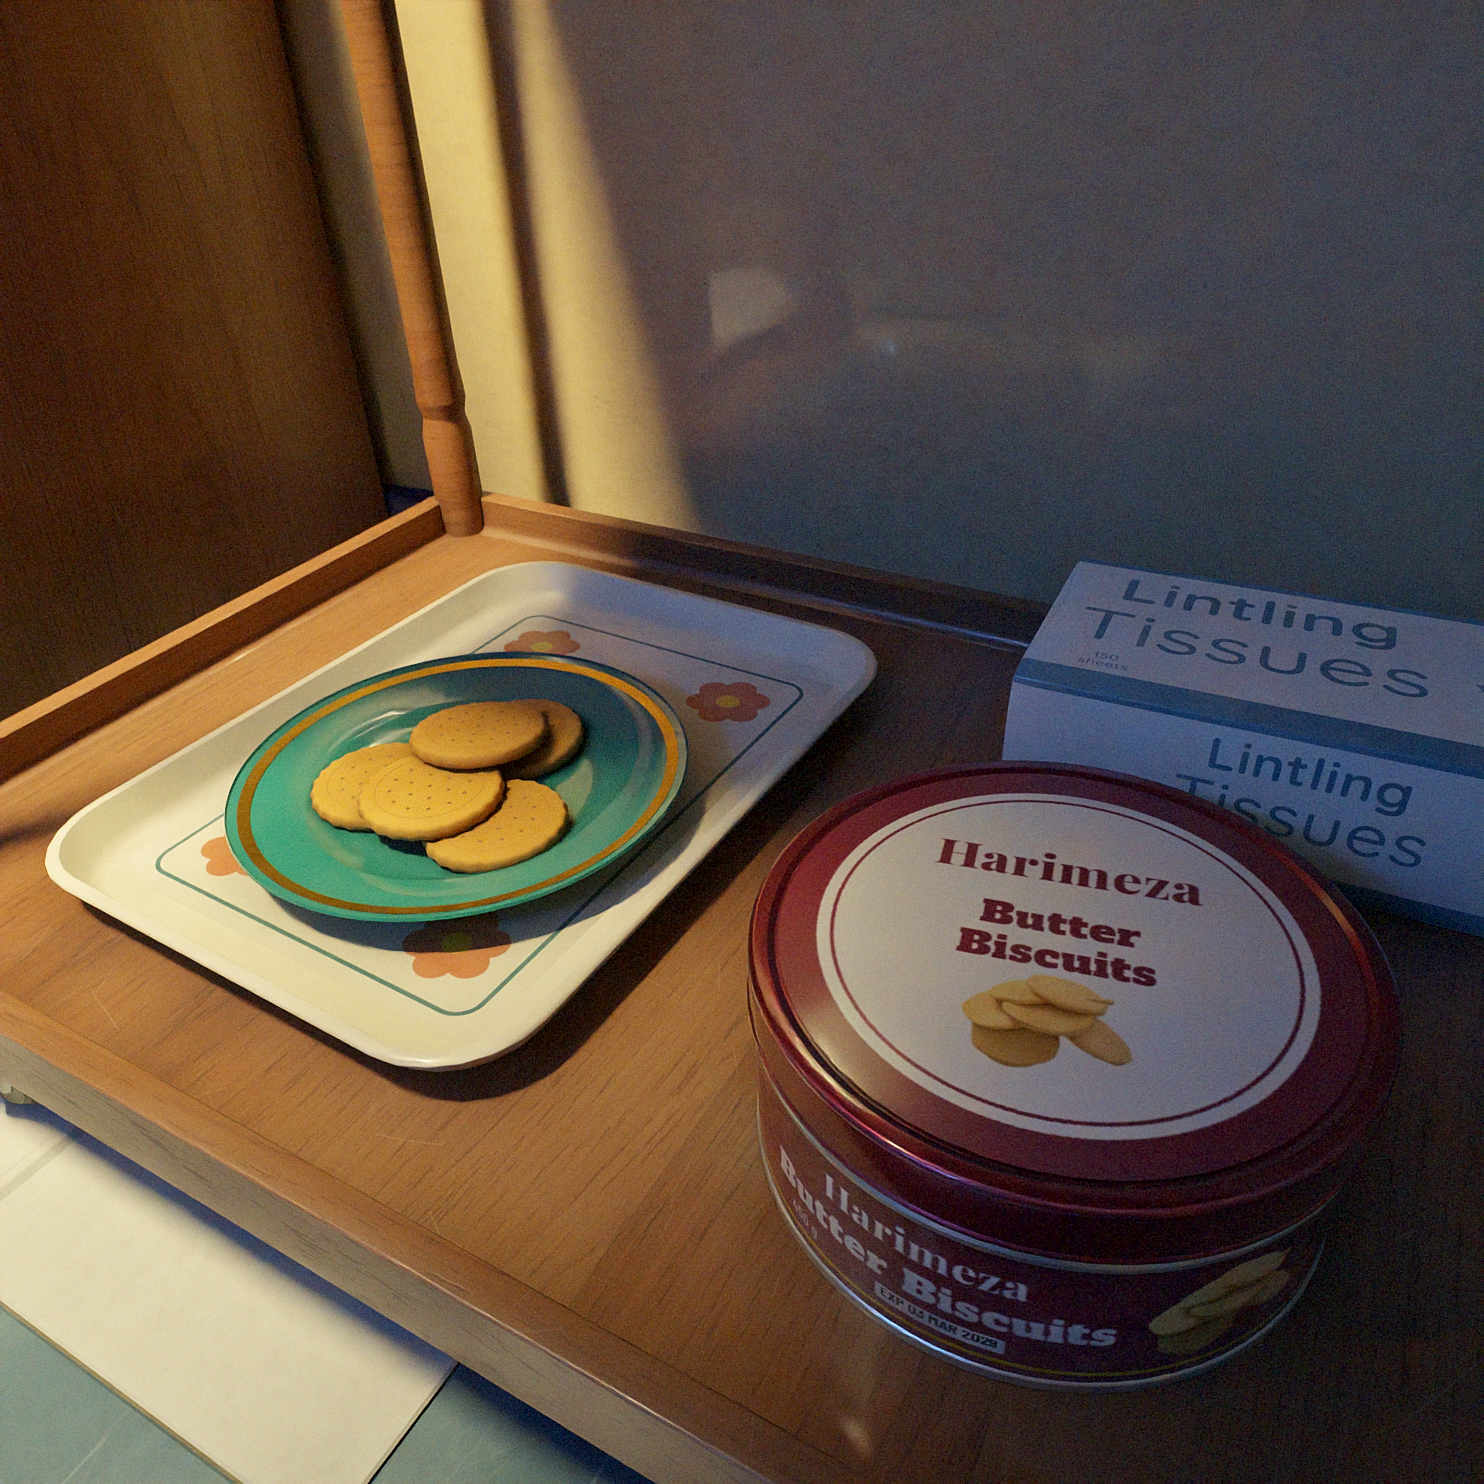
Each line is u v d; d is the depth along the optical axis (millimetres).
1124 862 340
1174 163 510
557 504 795
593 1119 363
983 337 591
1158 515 594
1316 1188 259
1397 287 493
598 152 645
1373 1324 301
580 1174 347
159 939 412
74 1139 519
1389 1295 307
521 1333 285
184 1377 429
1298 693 424
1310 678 432
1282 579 579
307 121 733
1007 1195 252
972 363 601
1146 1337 277
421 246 642
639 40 601
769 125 590
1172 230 524
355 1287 328
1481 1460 273
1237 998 296
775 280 632
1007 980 304
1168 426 569
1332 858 422
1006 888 333
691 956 421
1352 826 412
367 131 613
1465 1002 388
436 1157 354
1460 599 543
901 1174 265
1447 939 413
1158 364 556
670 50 596
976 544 653
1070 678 439
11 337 601
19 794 522
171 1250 472
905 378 624
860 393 641
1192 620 473
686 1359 300
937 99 545
